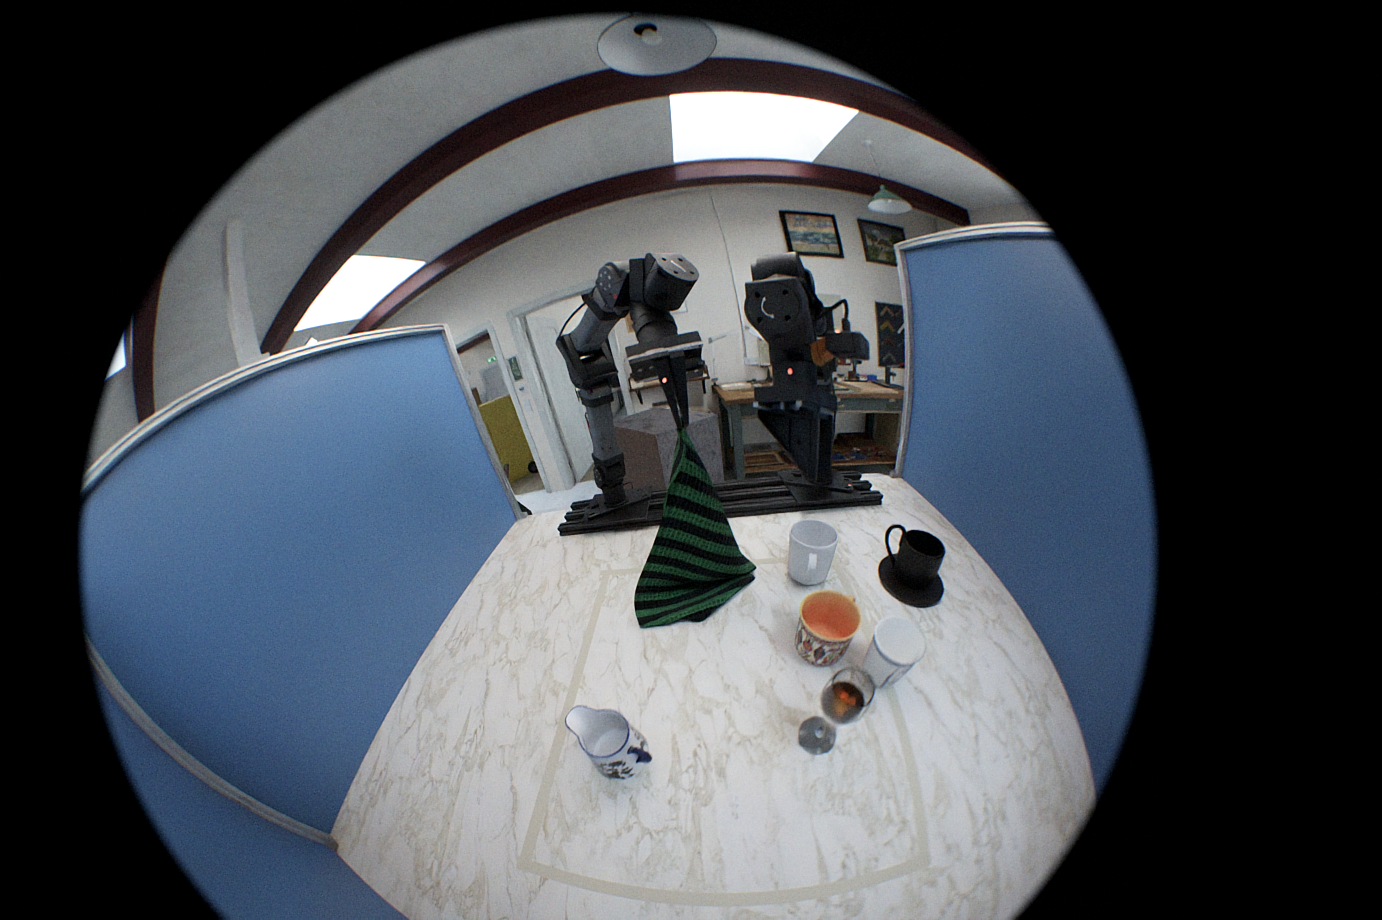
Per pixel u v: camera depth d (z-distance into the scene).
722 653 0.448
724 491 0.789
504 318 2.458
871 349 1.971
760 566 0.576
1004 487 0.283
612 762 0.292
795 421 0.296
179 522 0.125
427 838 0.271
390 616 0.532
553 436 3.255
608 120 0.528
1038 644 0.184
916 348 0.442
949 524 0.482
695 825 0.261
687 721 0.375
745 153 0.816
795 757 0.290
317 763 0.289
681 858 0.232
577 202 1.329
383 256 1.177
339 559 0.428
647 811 0.288
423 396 0.631
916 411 0.535
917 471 0.595
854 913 0.106
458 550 0.759
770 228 1.525
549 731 0.407
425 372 0.627
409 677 0.548
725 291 2.039
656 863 0.232
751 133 0.654
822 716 0.318
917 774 0.198
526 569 0.776
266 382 0.243
